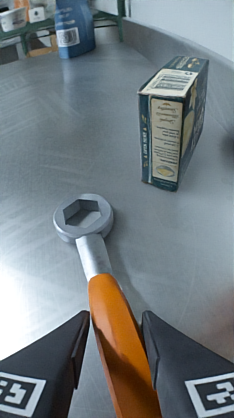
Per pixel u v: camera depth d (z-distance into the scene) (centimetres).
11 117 33.9
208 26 27.5
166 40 35.7
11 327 14.5
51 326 14.5
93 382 12.0
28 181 23.8
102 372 12.4
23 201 22.1
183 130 16.9
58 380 6.3
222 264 16.5
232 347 12.5
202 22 28.4
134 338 11.6
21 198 22.3
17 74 49.6
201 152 24.9
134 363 10.4
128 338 11.5
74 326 11.0
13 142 29.0
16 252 18.5
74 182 23.2
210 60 25.6
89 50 55.8
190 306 14.8
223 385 5.5
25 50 136.7
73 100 35.3
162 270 16.8
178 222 19.3
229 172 22.7
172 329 10.5
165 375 6.8
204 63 19.6
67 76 43.5
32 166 25.3
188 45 29.5
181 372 6.6
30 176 24.3
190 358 7.5
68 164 25.0
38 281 16.8
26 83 43.8
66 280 16.8
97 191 22.2
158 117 16.8
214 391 5.3
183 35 35.5
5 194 22.9
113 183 22.7
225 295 15.0
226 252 17.1
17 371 6.3
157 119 17.0
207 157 24.3
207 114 30.3
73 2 45.5
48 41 180.8
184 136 17.6
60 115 32.3
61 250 18.4
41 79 44.2
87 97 35.6
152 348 9.1
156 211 20.2
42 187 23.1
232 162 23.7
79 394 11.5
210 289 15.4
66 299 15.8
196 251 17.5
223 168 23.1
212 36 27.7
